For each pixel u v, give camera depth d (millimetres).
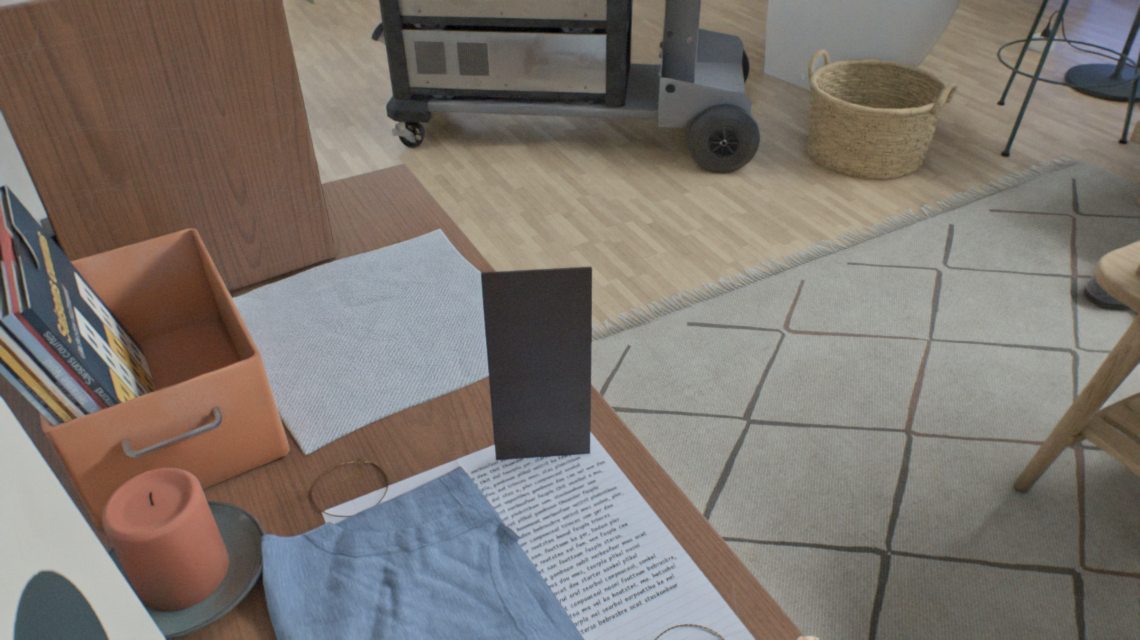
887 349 1721
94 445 580
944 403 1596
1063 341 1733
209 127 751
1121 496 1417
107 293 741
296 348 777
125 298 751
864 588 1284
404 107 2397
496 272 564
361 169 2373
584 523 617
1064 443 1335
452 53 2313
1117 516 1385
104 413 571
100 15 663
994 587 1283
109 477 598
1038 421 1556
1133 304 1167
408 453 674
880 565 1316
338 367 755
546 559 593
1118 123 2530
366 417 704
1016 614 1247
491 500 635
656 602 565
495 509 628
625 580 578
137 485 548
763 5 3421
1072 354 1701
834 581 1294
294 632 546
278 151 797
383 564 586
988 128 2518
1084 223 2085
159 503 538
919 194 2221
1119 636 1218
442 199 2236
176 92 721
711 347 1734
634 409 1594
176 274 764
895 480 1450
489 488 644
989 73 2841
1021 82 2778
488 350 601
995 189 2229
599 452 671
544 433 653
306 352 773
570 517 621
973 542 1348
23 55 648
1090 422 1323
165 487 548
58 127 685
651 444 1523
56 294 599
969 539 1352
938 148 2423
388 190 1007
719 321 1801
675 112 2284
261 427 644
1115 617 1242
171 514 530
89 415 568
